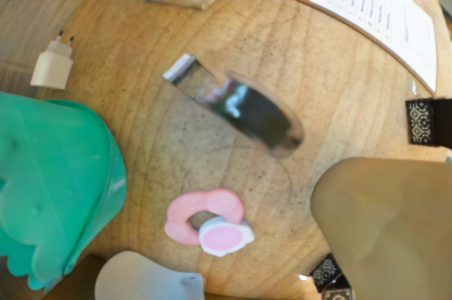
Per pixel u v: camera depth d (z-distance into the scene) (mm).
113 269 135
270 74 134
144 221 161
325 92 134
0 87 81
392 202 58
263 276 172
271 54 130
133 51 131
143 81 137
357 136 140
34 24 79
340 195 103
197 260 169
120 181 140
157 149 147
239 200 141
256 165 147
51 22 100
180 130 144
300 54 129
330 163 145
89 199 94
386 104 133
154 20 125
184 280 164
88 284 121
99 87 138
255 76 134
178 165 149
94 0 115
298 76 133
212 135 144
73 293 96
